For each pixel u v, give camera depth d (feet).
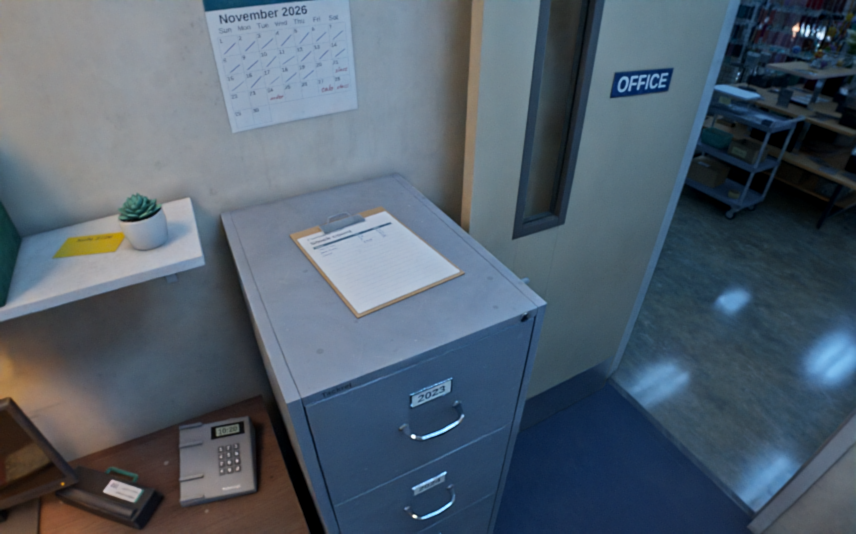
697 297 9.588
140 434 4.262
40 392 3.523
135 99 2.821
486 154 3.718
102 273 2.557
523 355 2.892
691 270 10.393
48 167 2.762
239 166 3.411
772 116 11.641
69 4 2.383
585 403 7.368
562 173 4.354
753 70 13.232
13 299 2.350
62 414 3.729
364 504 2.967
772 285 9.959
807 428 6.851
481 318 2.593
